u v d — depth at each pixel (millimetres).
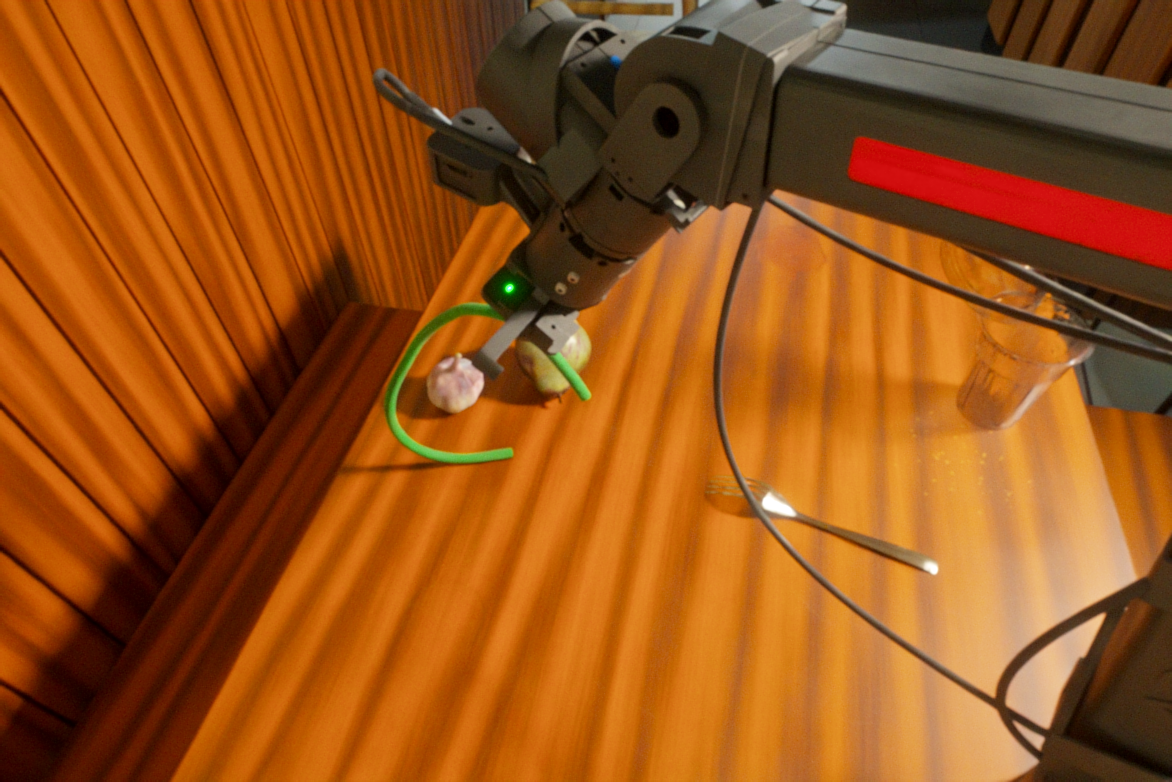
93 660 847
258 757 513
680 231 349
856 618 574
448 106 1634
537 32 329
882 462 674
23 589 742
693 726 522
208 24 881
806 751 509
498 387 745
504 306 421
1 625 724
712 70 265
